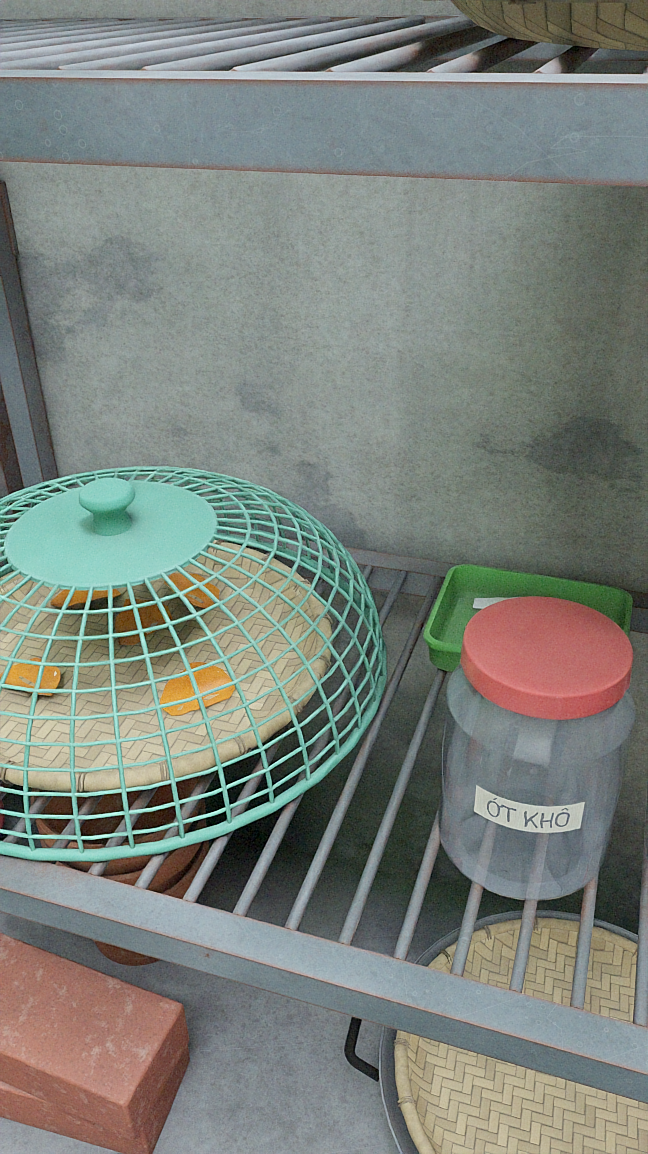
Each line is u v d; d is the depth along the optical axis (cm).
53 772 61.6
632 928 106.2
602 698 48.4
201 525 68.9
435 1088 86.9
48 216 82.7
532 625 52.9
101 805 105.5
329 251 76.3
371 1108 91.1
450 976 51.8
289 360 82.6
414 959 104.7
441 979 51.7
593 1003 93.5
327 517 90.1
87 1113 83.5
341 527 90.2
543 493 81.6
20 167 81.1
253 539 90.3
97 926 56.3
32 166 80.7
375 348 79.5
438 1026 50.6
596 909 106.5
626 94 25.2
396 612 93.5
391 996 50.9
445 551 87.9
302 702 67.6
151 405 89.7
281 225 76.5
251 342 82.9
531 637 51.9
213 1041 97.1
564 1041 48.6
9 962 91.4
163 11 70.7
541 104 26.0
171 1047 86.6
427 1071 88.0
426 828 108.3
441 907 110.4
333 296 78.2
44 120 30.8
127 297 84.4
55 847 60.0
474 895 56.2
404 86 26.9
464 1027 49.9
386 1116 90.5
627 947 96.1
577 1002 50.3
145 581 62.9
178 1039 87.8
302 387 83.6
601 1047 48.3
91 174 79.4
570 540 83.2
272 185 75.0
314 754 66.6
